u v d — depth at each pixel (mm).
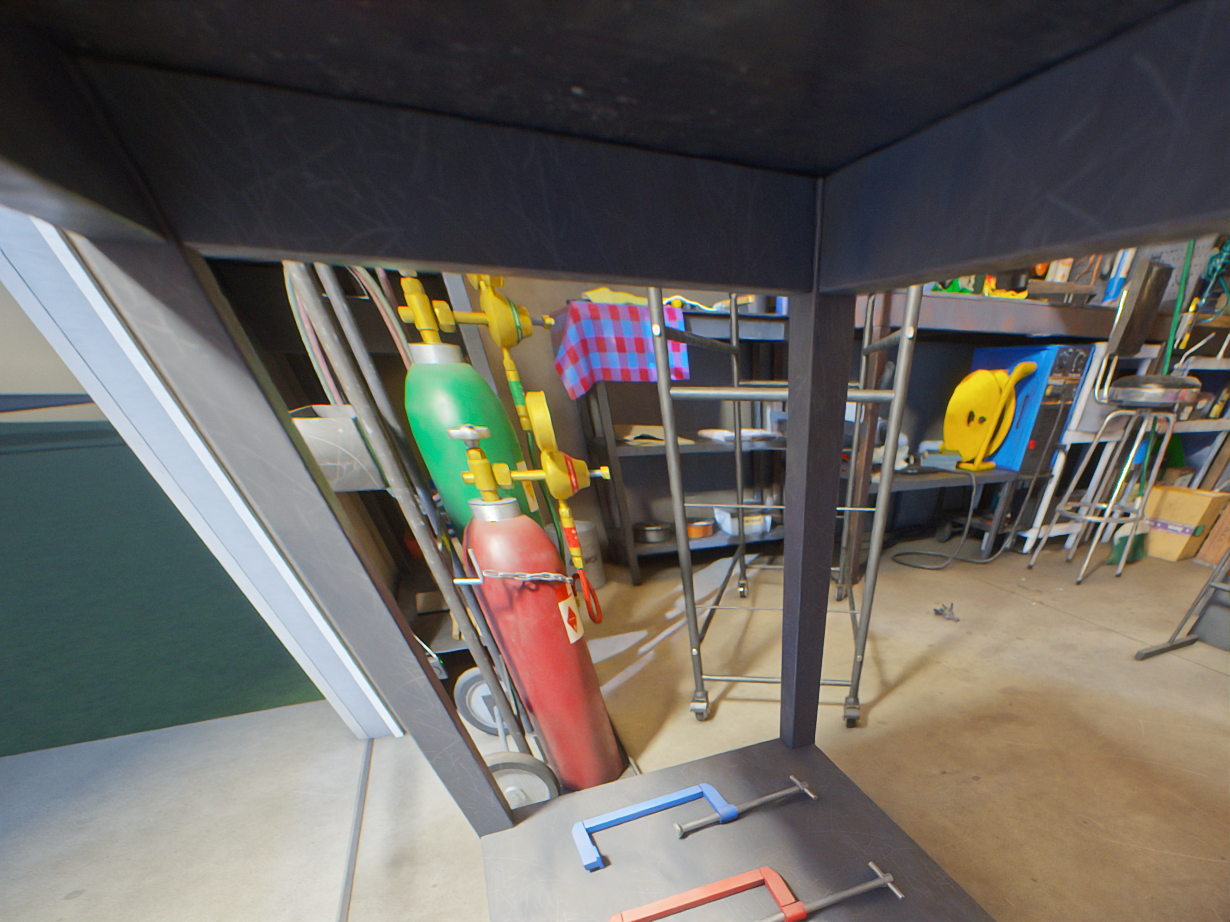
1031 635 1923
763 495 2728
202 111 258
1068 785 1222
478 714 1293
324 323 542
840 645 1835
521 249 335
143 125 254
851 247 373
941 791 1199
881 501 1006
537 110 285
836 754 1311
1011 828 1104
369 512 1675
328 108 272
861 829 653
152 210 268
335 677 1215
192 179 269
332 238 300
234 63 244
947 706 1506
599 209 338
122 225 239
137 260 275
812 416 480
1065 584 2396
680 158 339
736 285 395
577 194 330
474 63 242
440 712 510
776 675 1649
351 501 1628
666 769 747
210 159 267
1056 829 1103
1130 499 2894
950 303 1756
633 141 322
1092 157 235
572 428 2177
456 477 828
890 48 226
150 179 264
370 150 286
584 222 339
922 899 567
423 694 491
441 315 743
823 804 690
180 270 283
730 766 755
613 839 635
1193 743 1367
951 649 1818
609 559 2597
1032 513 2617
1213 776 1255
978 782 1227
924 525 3298
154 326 291
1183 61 201
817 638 664
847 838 640
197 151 264
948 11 203
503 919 541
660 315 830
